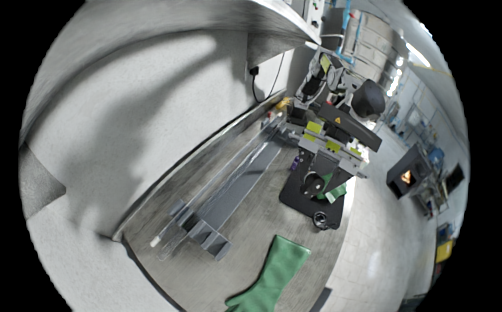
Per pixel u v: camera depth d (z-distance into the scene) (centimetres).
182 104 30.0
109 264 12.9
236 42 29.8
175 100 27.4
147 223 31.8
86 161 12.8
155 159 31.0
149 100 21.4
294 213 37.5
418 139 171.3
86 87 7.5
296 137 26.7
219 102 41.8
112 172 19.9
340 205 38.4
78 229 10.0
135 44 10.9
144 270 24.1
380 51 29.6
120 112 16.7
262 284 22.8
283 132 57.8
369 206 118.8
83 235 10.7
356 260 79.3
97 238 15.5
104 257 13.1
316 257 28.4
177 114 30.4
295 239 32.4
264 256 29.6
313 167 48.6
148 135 25.8
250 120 60.1
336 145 20.3
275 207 38.8
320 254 28.8
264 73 53.9
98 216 17.5
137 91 17.8
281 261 27.1
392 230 88.7
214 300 20.6
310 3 15.9
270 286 22.5
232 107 49.6
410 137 219.2
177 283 22.2
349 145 60.3
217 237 30.6
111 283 8.6
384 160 178.1
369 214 111.7
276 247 29.1
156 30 8.4
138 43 11.2
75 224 9.7
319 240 31.7
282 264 26.5
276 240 30.5
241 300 19.9
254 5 5.0
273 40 28.0
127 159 22.9
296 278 24.9
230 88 42.0
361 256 80.6
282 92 76.6
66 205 7.8
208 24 13.0
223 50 28.7
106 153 17.2
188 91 29.1
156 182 34.8
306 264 27.3
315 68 35.0
